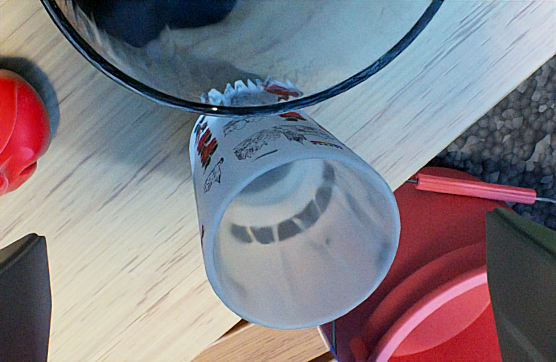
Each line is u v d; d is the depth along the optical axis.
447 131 0.315
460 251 1.005
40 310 0.158
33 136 0.266
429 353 1.296
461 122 0.315
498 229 0.156
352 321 1.067
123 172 0.295
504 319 0.155
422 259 1.034
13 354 0.143
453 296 0.955
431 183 1.102
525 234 0.145
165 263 0.310
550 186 1.254
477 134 1.198
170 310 0.318
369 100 0.304
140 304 0.314
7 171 0.264
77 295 0.308
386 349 0.962
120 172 0.295
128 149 0.292
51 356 0.314
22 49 0.273
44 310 0.161
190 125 0.294
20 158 0.265
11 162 0.263
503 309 0.155
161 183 0.299
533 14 0.306
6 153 0.260
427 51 0.302
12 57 0.273
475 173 1.219
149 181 0.298
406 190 1.142
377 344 0.971
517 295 0.147
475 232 1.052
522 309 0.145
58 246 0.300
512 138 1.212
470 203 1.111
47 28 0.273
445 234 1.055
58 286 0.305
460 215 1.084
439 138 0.315
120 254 0.306
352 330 1.063
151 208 0.302
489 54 0.308
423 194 1.128
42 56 0.275
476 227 1.061
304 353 0.695
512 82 0.314
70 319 0.311
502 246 0.154
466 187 1.116
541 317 0.137
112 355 0.319
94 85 0.282
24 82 0.265
